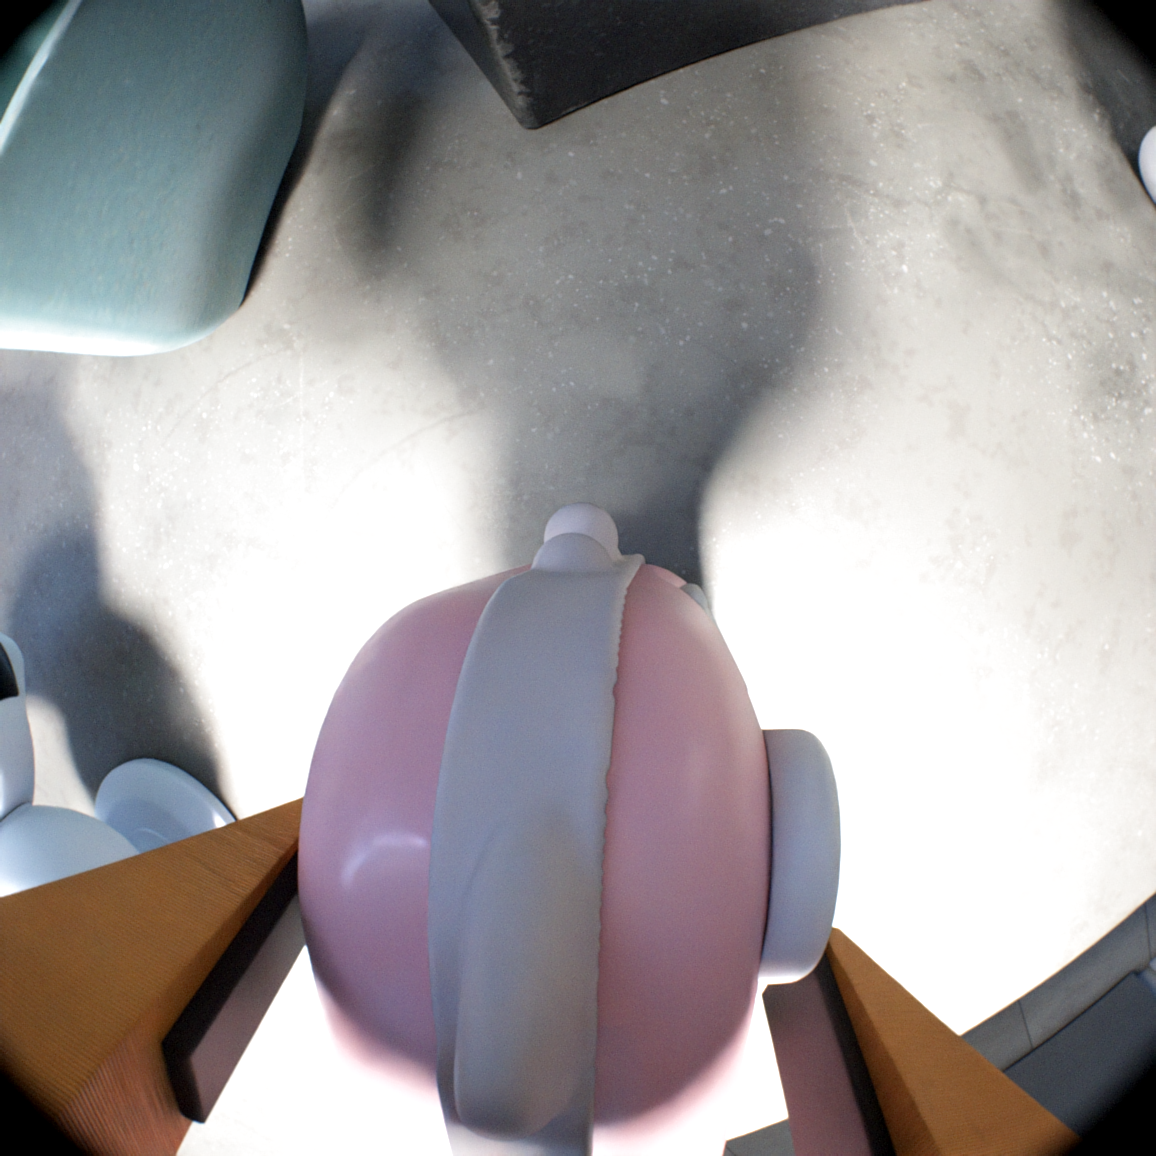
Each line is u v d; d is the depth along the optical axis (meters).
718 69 0.119
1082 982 0.907
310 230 0.132
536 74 0.105
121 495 0.141
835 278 0.119
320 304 0.132
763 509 0.124
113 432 0.141
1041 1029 0.922
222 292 0.112
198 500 0.138
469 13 0.086
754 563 0.125
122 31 0.052
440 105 0.126
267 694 0.138
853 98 0.115
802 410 0.122
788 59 0.116
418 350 0.130
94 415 0.142
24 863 0.085
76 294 0.069
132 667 0.144
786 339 0.121
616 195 0.123
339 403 0.133
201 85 0.075
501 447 0.129
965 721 0.121
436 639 0.051
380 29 0.127
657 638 0.051
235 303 0.125
